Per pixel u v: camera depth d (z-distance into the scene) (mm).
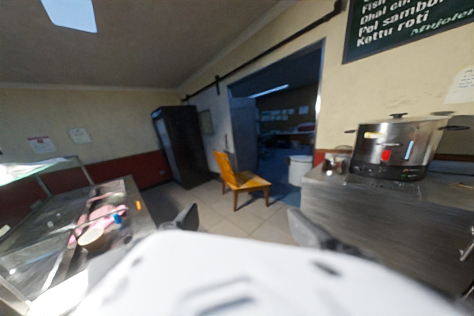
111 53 1184
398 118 591
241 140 2123
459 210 440
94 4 744
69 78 1514
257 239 1144
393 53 663
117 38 1019
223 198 1857
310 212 844
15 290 299
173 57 1390
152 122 2354
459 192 507
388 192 558
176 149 1990
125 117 2111
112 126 2035
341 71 818
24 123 1553
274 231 1200
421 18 571
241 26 1080
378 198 581
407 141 559
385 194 560
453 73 571
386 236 603
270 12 969
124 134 2143
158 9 829
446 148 640
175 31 1032
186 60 1487
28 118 1564
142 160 2369
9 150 1526
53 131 1695
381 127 598
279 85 3327
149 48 1190
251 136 2252
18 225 705
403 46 637
